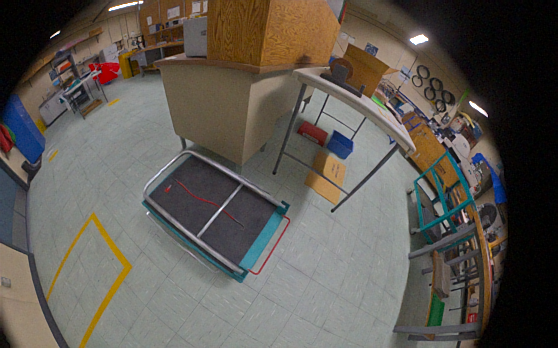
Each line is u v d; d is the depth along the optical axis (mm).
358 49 268
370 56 262
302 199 1047
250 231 777
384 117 369
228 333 683
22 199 658
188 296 744
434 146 1051
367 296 791
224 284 790
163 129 1272
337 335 687
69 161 1081
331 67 376
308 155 1249
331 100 2079
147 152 1132
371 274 857
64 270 644
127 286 713
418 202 991
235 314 729
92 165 1056
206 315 713
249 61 370
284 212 800
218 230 765
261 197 861
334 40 630
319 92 2184
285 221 967
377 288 814
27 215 700
